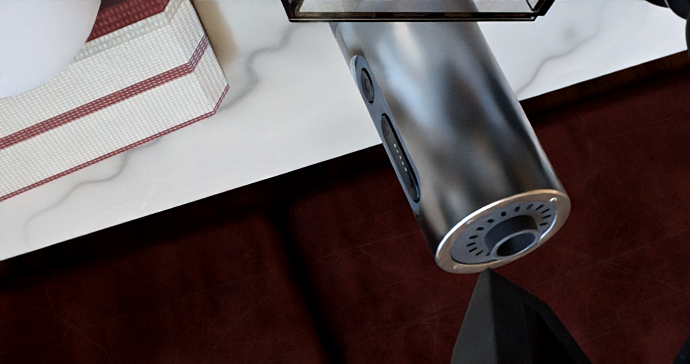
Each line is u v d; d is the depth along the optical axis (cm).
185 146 48.7
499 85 38.7
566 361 14.8
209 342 84.9
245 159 50.9
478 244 38.1
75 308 86.2
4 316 86.0
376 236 88.9
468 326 14.5
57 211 49.3
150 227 96.3
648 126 93.4
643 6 51.8
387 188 90.9
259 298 86.5
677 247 88.3
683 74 96.2
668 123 93.6
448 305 86.2
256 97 47.7
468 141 37.1
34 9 30.8
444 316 85.8
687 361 21.2
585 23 51.3
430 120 37.8
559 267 87.6
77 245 95.5
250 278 87.3
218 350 84.6
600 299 86.3
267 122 49.3
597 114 94.0
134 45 39.3
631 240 88.6
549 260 87.9
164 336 85.1
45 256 95.1
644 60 55.4
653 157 92.1
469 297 86.5
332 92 49.2
